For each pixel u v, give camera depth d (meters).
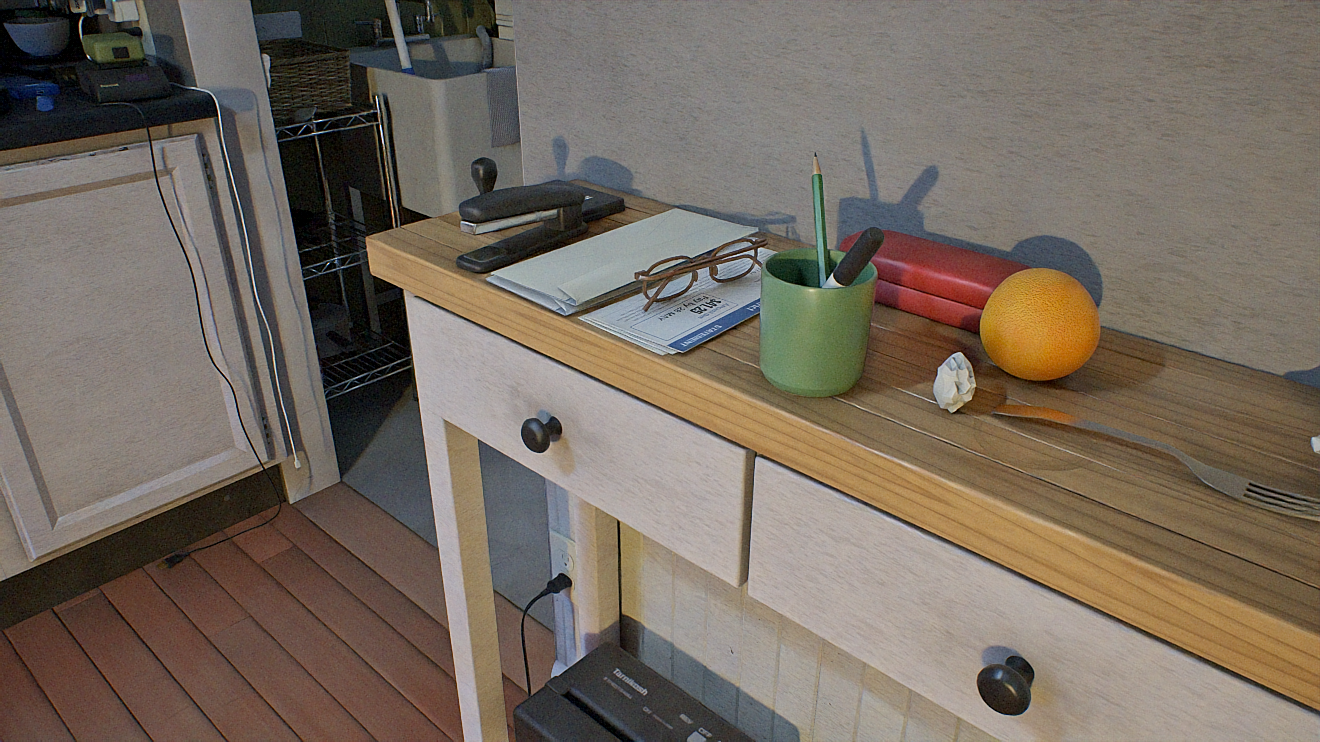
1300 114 0.601
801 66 0.836
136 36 1.801
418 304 0.898
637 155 1.012
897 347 0.695
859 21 0.784
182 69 1.725
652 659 1.332
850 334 0.605
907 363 0.672
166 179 1.664
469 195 2.241
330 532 2.040
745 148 0.910
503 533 2.040
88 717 1.591
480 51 2.669
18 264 1.538
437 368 0.915
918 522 0.565
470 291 0.812
